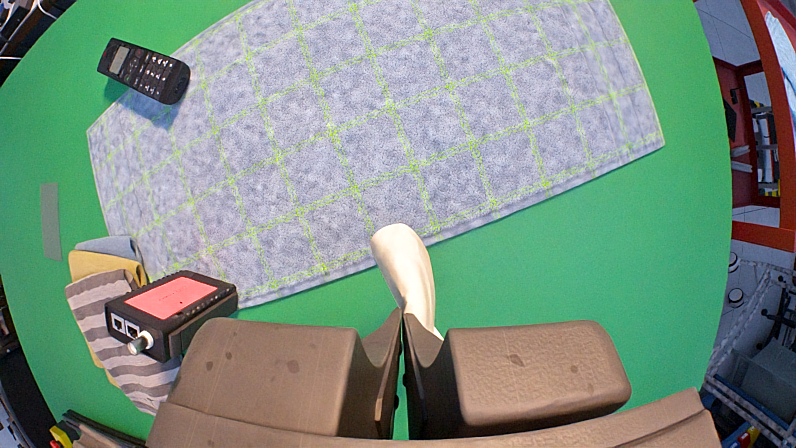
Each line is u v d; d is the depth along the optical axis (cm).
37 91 25.0
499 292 27.1
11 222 28.6
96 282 23.1
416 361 7.0
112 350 25.7
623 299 26.9
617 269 26.4
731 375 109.1
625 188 25.2
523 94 24.1
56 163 26.7
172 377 27.5
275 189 26.0
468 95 24.3
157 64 22.0
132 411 31.9
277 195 26.0
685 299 26.7
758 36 13.5
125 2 23.3
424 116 24.7
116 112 25.2
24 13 18.9
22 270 29.8
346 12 23.5
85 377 31.8
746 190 47.3
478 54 23.7
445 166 25.3
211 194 26.2
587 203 25.6
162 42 24.3
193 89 24.8
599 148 24.5
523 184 25.2
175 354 17.4
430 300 15.2
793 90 12.3
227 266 27.2
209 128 25.3
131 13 23.6
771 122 53.7
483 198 25.5
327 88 24.6
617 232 25.9
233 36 23.9
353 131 25.1
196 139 25.5
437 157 25.2
